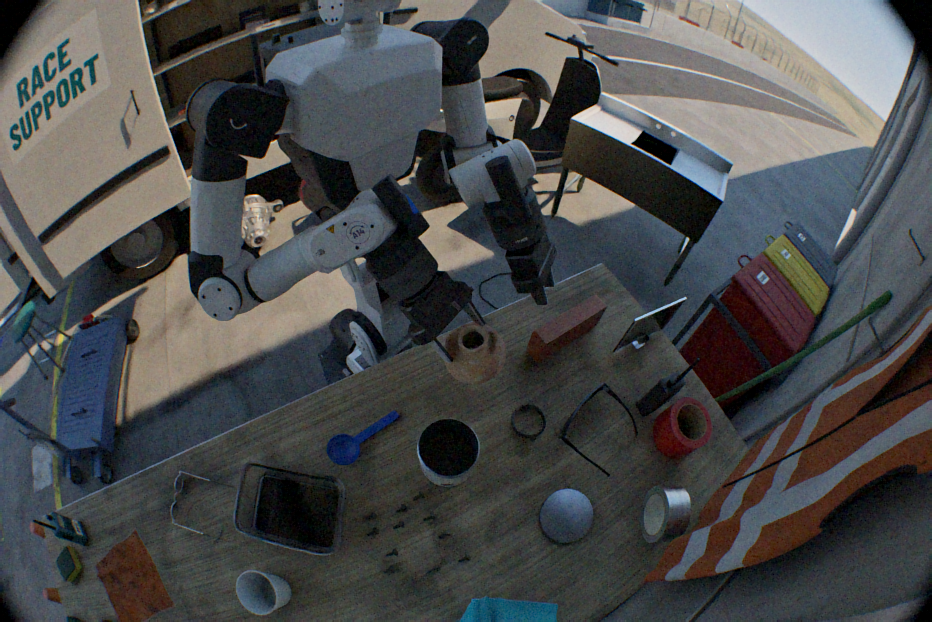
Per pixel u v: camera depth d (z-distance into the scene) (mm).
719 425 719
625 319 866
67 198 1056
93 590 351
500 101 1779
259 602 447
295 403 700
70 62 558
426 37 472
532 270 615
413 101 513
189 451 611
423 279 539
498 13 1784
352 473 636
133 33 745
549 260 647
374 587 524
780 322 1057
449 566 556
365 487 624
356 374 746
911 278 360
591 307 781
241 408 1536
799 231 1472
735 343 1268
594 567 558
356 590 517
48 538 362
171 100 1476
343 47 429
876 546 121
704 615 296
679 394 761
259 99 366
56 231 1103
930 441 95
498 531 596
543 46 2133
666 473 659
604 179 1915
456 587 535
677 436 627
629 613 457
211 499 566
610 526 602
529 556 571
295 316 1835
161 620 385
